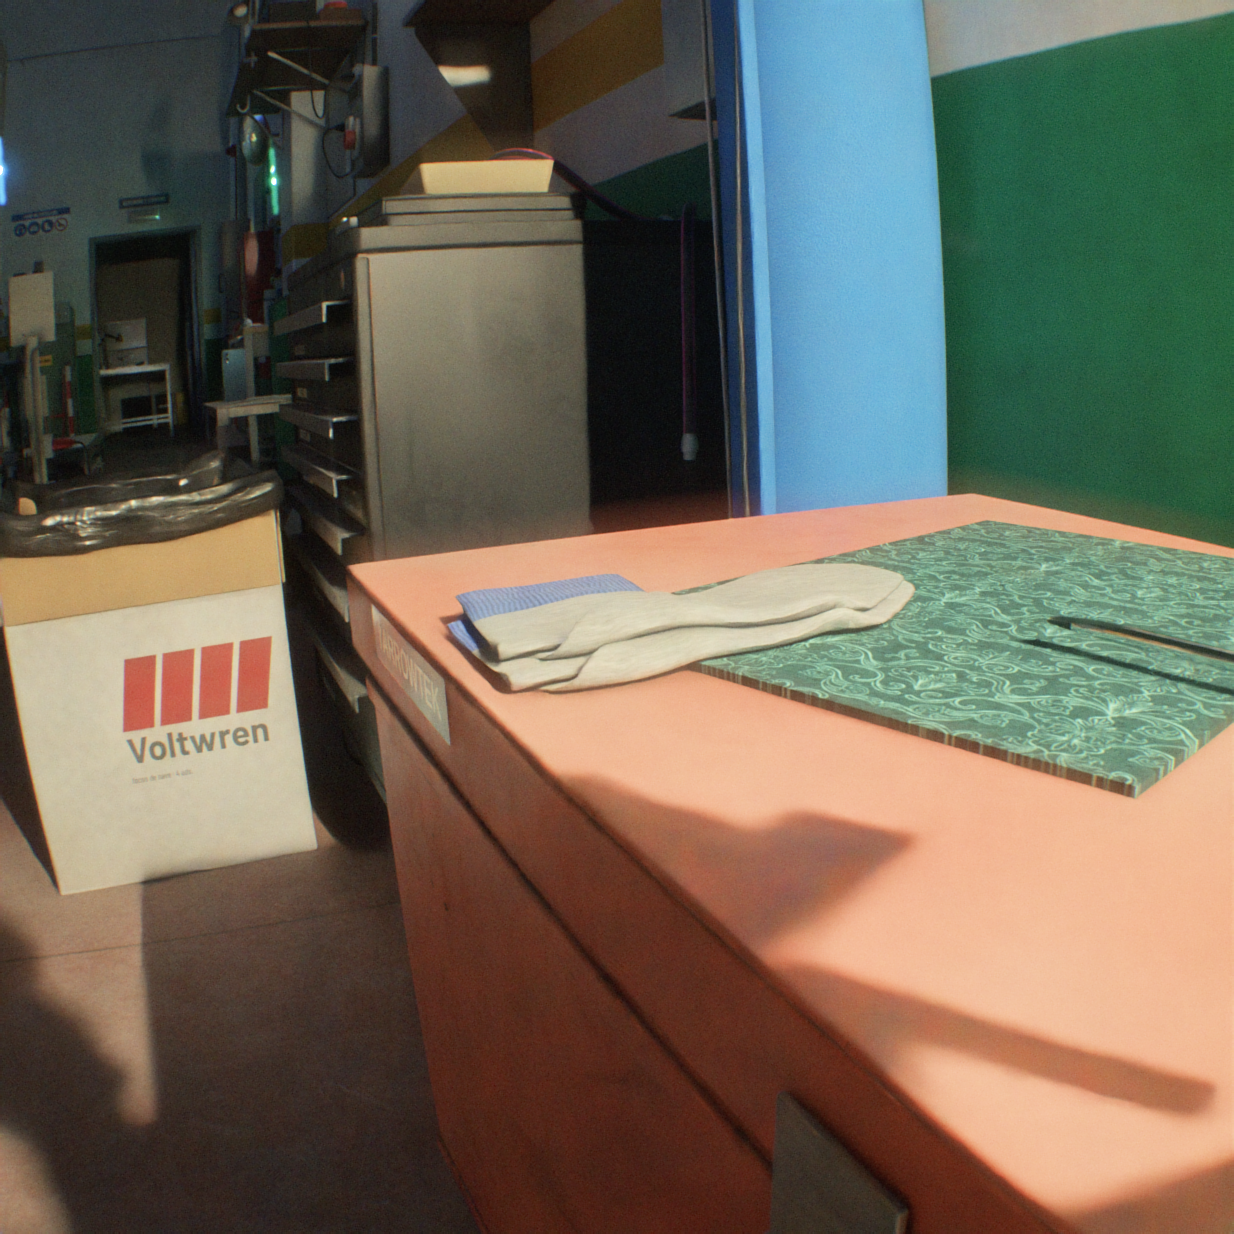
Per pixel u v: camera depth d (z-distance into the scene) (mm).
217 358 10171
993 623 479
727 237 1019
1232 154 709
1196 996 200
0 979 1218
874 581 548
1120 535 689
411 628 530
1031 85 894
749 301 984
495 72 2040
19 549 1343
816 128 917
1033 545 644
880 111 914
